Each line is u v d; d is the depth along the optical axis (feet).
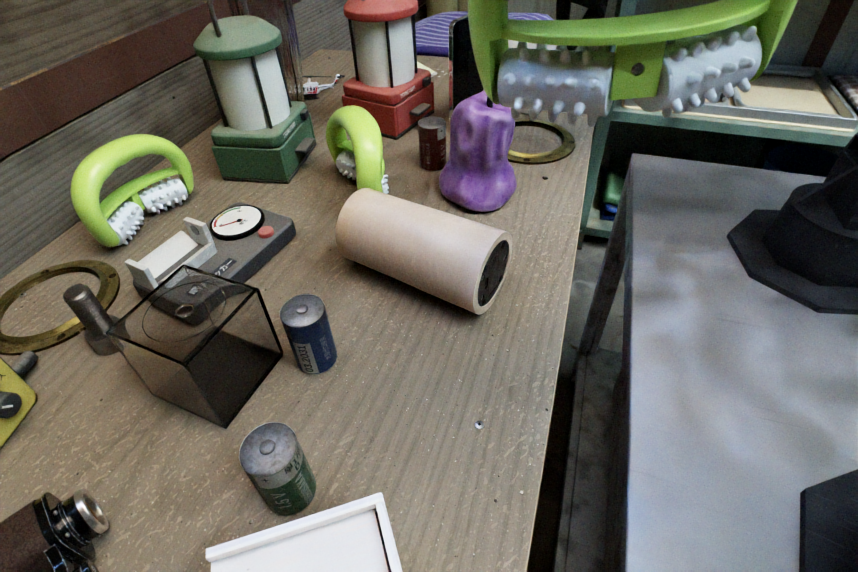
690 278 2.023
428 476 1.054
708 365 1.694
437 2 4.719
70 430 1.174
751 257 2.059
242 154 1.922
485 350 1.305
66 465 1.105
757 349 1.734
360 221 1.415
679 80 0.638
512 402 1.182
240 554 0.786
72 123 1.793
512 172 1.799
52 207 1.779
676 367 1.695
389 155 2.124
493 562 0.921
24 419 1.202
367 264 1.469
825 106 4.314
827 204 1.924
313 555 0.781
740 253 2.087
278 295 1.499
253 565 0.773
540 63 0.683
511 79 0.693
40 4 1.601
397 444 1.114
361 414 1.177
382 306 1.444
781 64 4.869
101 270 1.613
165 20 2.085
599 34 0.605
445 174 1.807
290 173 1.985
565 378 4.305
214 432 1.156
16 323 1.459
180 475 1.078
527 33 0.647
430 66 2.927
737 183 2.539
